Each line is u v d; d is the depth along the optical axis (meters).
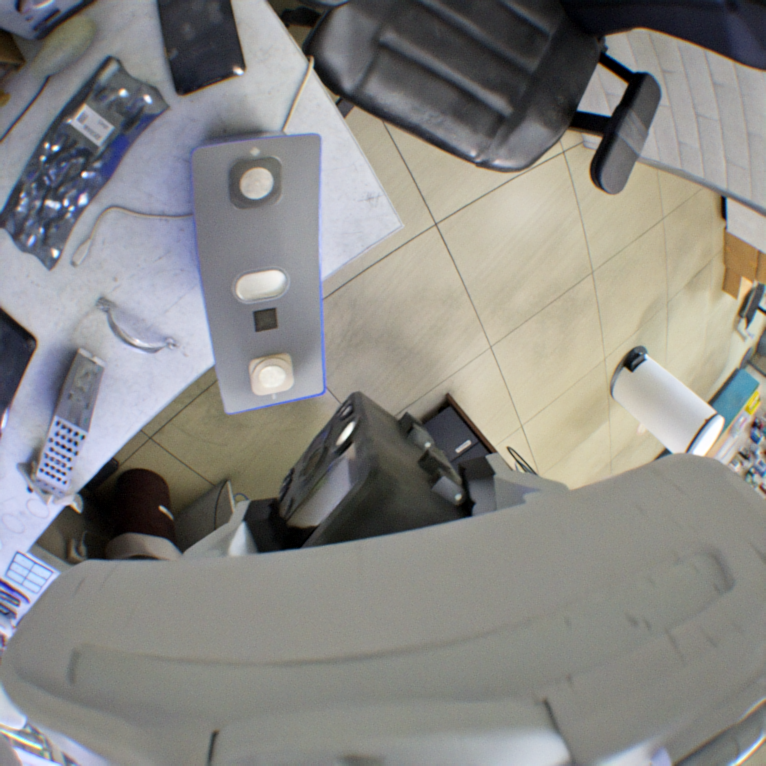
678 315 2.274
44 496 0.372
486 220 1.369
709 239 2.011
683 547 0.067
